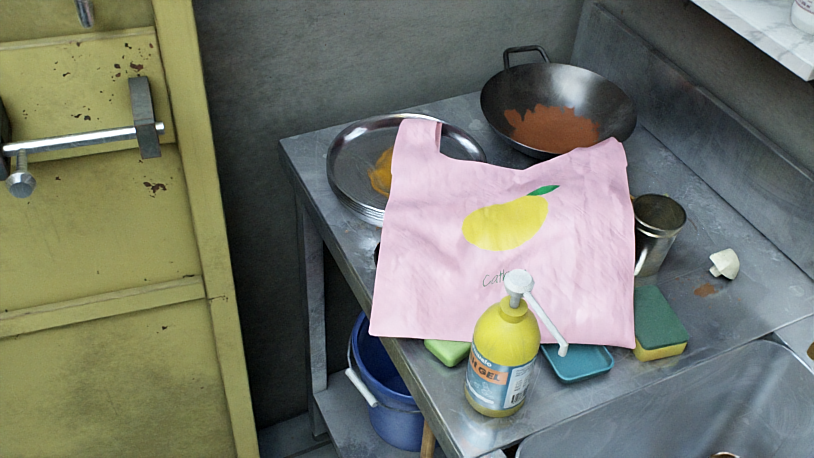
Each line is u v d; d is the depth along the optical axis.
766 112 1.138
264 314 1.622
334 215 1.169
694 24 1.217
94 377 1.288
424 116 1.281
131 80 0.930
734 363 1.056
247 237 1.459
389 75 1.357
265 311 1.617
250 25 1.178
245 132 1.302
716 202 1.233
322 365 1.668
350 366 1.533
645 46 1.306
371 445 1.643
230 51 1.192
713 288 1.102
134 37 0.902
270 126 1.316
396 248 1.055
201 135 1.020
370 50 1.305
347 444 1.642
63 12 0.870
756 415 1.118
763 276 1.124
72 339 1.214
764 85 1.128
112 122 0.967
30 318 1.143
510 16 1.391
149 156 0.903
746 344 1.036
